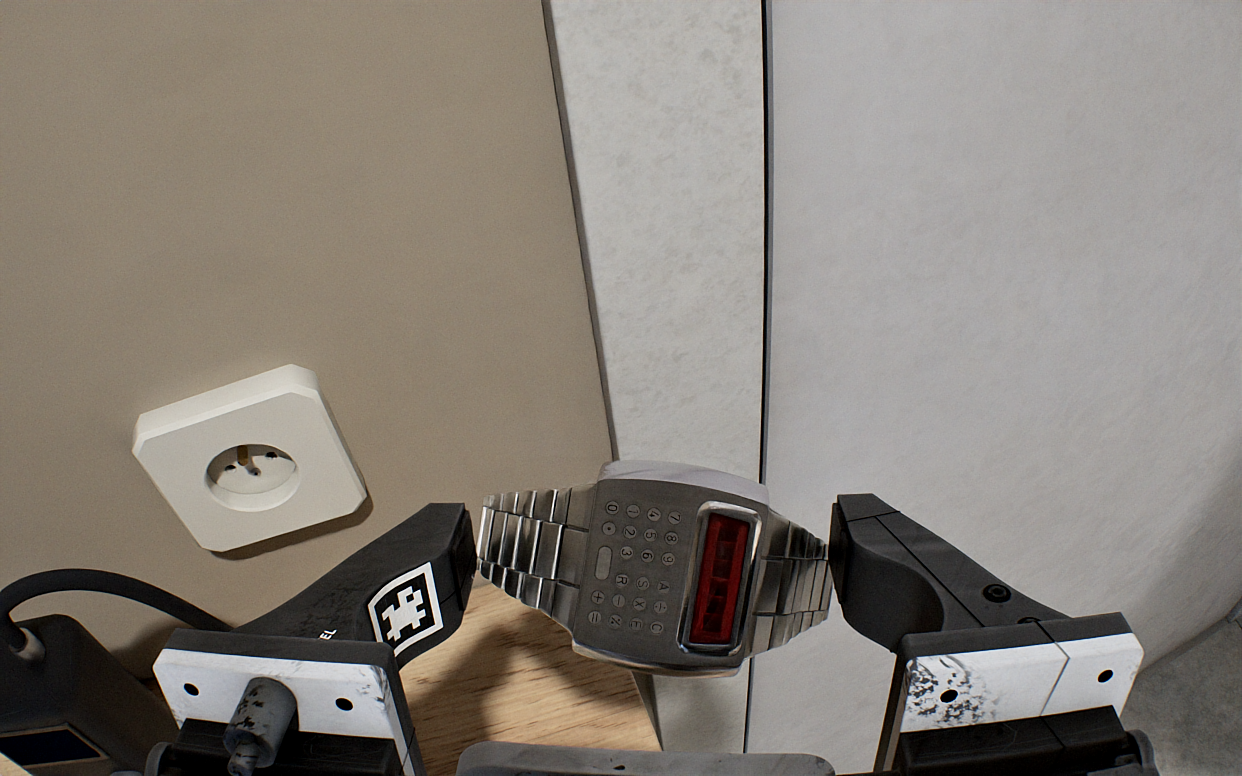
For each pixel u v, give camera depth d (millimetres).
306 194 300
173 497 358
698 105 307
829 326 427
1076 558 757
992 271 437
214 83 261
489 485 434
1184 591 1022
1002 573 711
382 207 314
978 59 342
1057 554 731
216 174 283
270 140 282
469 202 324
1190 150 421
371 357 359
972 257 425
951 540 630
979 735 136
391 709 144
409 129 297
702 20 284
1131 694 1243
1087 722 134
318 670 141
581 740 421
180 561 404
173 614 325
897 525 192
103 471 352
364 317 345
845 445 500
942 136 366
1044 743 132
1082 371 534
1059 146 390
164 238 292
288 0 251
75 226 275
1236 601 1242
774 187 359
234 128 274
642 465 197
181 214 288
